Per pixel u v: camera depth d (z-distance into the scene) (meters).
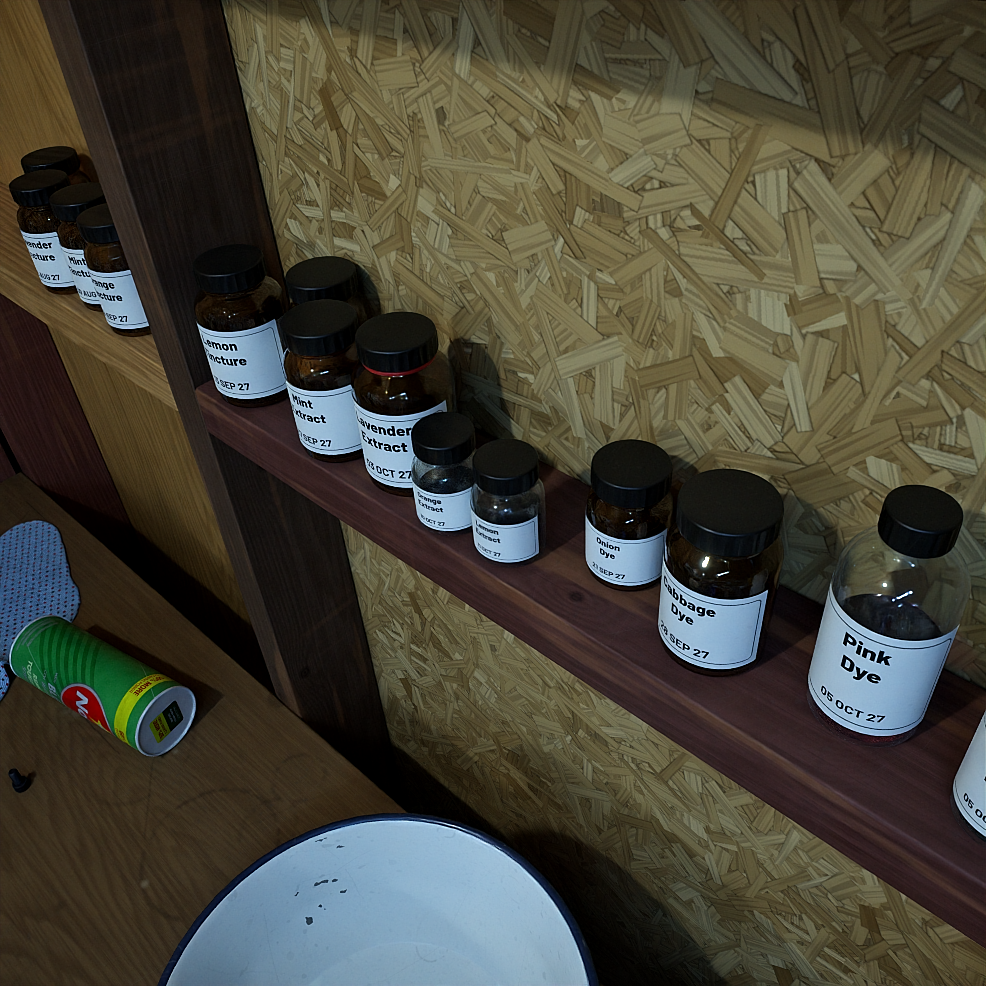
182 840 0.774
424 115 0.466
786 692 0.410
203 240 0.588
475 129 0.446
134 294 0.662
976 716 0.395
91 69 0.497
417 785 1.014
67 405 1.149
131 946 0.708
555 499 0.518
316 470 0.557
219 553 1.080
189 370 0.620
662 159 0.382
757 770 0.401
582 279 0.448
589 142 0.403
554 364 0.495
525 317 0.492
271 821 0.783
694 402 0.439
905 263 0.333
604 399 0.482
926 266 0.328
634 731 0.634
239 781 0.814
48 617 0.894
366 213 0.542
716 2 0.332
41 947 0.712
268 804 0.795
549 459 0.542
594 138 0.400
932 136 0.305
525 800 0.827
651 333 0.435
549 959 0.626
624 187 0.403
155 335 0.625
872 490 0.394
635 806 0.689
